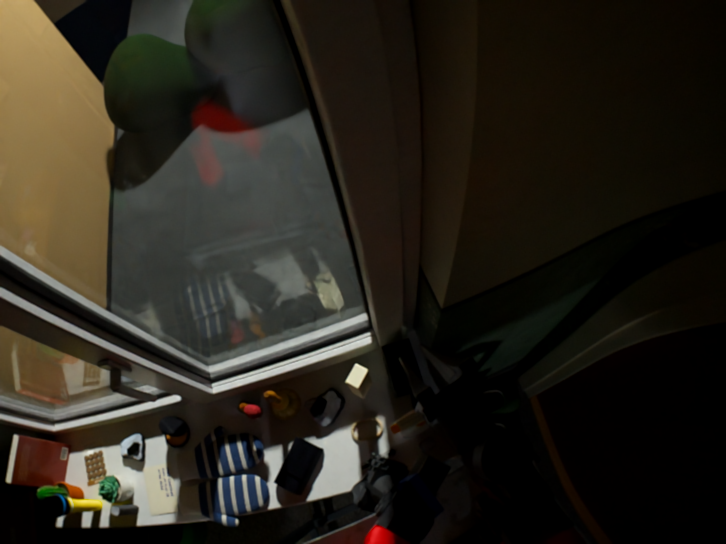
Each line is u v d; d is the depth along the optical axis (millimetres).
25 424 1003
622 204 396
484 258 431
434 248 478
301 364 853
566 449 1096
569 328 916
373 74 264
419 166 391
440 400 379
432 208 424
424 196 438
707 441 612
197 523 1622
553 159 287
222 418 966
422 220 487
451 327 645
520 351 1164
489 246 407
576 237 451
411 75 291
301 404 904
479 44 184
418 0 224
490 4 161
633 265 586
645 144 289
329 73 259
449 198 356
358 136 315
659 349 614
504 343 930
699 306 500
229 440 910
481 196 319
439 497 644
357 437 813
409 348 748
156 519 889
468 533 570
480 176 294
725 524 671
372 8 217
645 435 719
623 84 219
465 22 183
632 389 710
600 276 680
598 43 186
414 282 638
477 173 290
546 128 251
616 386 761
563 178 316
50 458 1017
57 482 1019
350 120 299
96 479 1012
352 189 373
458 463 1382
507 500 305
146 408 1012
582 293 757
